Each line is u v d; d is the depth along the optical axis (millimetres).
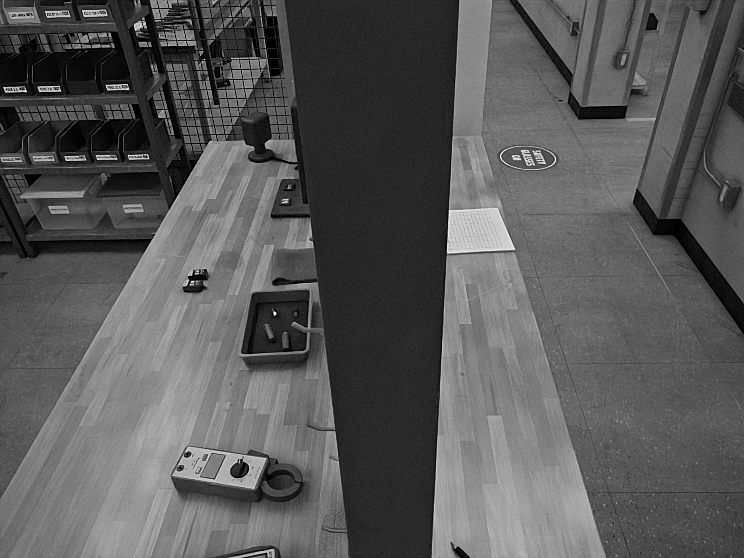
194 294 1438
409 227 210
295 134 1447
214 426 1113
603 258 3111
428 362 251
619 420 2266
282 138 4475
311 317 1306
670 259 3085
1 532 956
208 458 1013
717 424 2237
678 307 2780
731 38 2635
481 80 2063
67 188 3126
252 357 1220
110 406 1161
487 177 1869
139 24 3759
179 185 3920
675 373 2449
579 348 2584
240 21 5621
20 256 3278
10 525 965
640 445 2173
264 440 1084
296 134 1446
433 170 196
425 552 349
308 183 201
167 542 933
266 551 872
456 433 1082
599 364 2504
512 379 1184
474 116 2144
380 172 197
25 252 3282
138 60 2782
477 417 1110
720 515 1945
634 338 2623
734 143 2686
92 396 1184
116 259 3249
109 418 1137
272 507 975
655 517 1947
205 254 1574
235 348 1281
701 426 2232
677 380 2419
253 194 1830
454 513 956
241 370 1228
